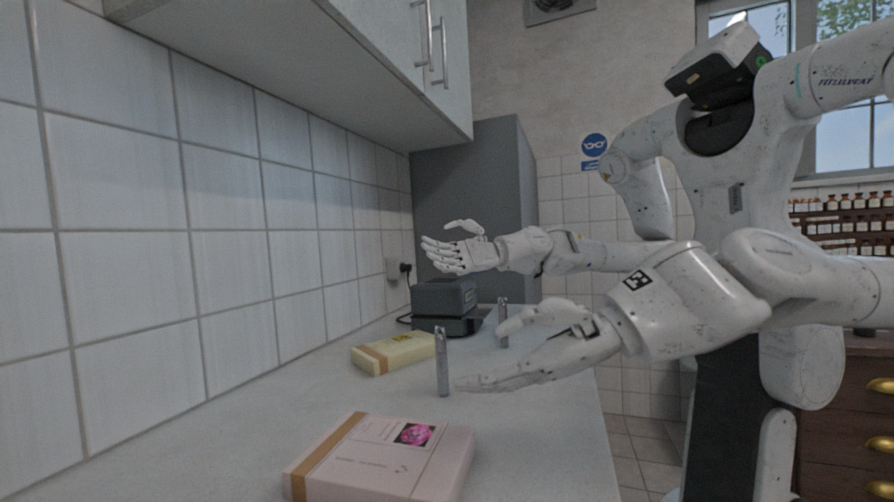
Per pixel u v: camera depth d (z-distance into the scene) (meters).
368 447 0.360
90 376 0.421
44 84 0.393
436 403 0.504
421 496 0.287
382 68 0.623
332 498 0.313
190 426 0.480
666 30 1.736
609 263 0.747
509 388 0.368
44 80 0.393
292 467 0.335
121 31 0.464
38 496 0.356
